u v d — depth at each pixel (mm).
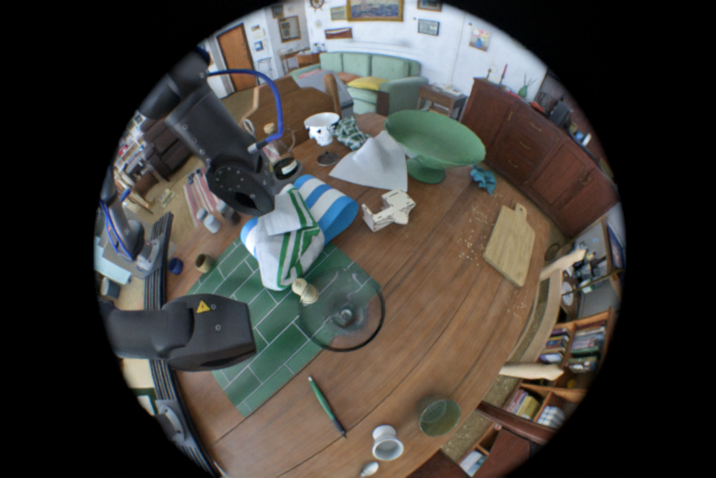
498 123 1162
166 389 220
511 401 704
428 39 1080
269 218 299
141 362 774
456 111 1679
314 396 281
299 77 1824
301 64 2124
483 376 281
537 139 968
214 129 133
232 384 276
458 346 313
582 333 520
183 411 209
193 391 254
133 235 265
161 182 1792
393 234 415
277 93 158
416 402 272
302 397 279
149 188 1695
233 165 173
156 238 390
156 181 1742
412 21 944
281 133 184
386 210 383
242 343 170
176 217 1432
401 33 1163
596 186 676
